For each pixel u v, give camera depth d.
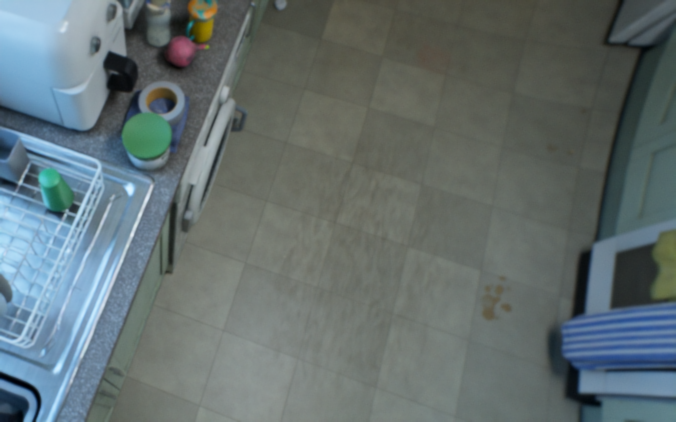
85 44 1.000
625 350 1.598
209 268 2.063
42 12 0.960
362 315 1.991
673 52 2.120
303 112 2.295
